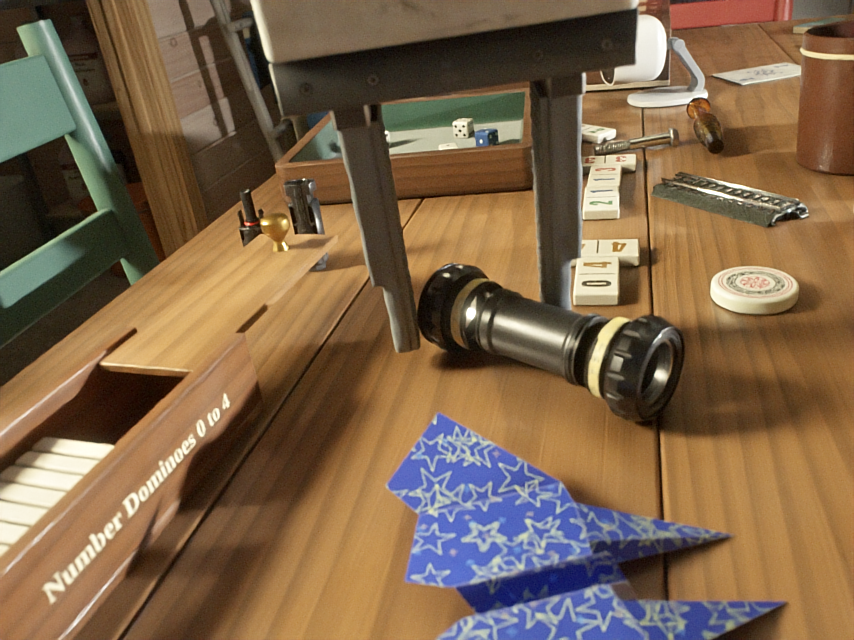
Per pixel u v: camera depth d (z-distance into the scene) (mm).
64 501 238
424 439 268
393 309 333
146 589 255
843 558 229
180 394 287
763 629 211
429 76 259
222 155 2541
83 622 243
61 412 307
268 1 242
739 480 265
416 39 252
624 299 395
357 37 250
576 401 319
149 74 2148
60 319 2272
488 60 257
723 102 726
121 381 339
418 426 318
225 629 235
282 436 324
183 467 289
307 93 261
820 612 214
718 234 453
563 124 283
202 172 2423
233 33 2189
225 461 313
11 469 278
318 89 261
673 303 385
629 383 278
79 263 615
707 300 383
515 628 204
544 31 252
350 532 266
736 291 370
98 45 2531
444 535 241
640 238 463
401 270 321
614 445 290
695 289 395
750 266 392
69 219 2780
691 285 400
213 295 372
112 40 2119
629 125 695
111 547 254
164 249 2443
